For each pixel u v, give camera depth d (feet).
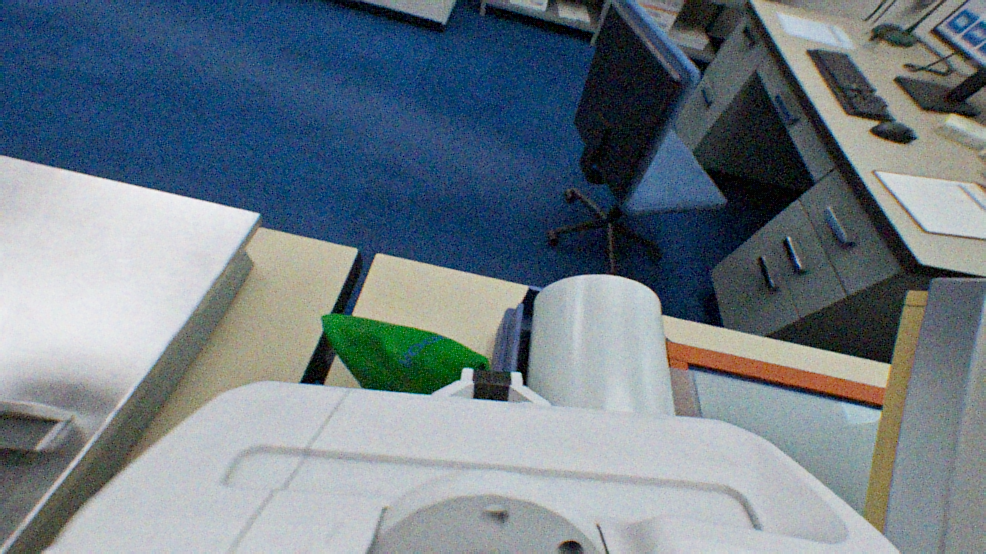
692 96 6.700
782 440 1.162
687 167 4.556
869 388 1.313
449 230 5.312
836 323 3.605
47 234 1.036
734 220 6.544
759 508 0.330
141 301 0.977
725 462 0.387
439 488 0.270
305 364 1.263
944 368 0.572
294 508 0.284
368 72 7.103
